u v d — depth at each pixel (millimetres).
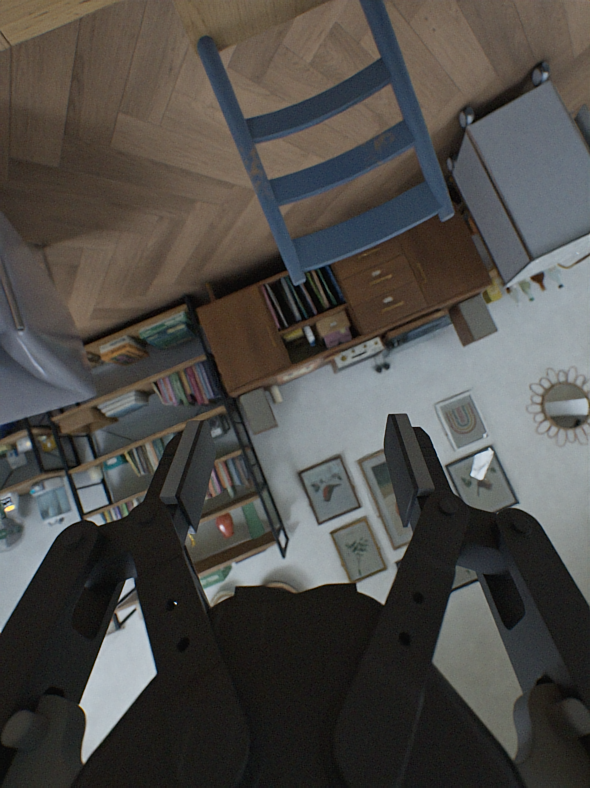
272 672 71
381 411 2626
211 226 1826
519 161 1701
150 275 2015
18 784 64
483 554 96
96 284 1896
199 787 53
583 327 2640
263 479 2555
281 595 83
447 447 2585
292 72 1229
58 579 86
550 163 1670
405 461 113
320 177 686
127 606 2184
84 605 99
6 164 1137
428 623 71
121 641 2524
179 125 1246
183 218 1689
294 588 2459
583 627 74
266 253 2296
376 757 55
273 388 2506
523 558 86
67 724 71
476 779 58
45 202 1319
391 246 2246
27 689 70
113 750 63
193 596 77
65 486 2646
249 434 2640
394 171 2013
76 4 325
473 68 1535
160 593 78
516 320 2661
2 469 2673
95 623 95
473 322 2312
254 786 58
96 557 94
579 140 1642
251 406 2298
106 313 2206
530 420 2586
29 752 67
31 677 71
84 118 1101
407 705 60
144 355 2602
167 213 1617
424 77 1476
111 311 2207
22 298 862
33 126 1065
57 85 993
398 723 58
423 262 2230
